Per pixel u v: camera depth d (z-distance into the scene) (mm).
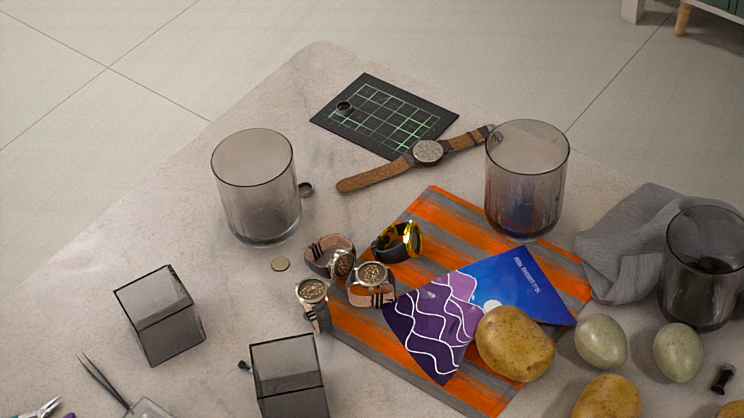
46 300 1380
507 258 1368
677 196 1417
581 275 1340
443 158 1507
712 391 1207
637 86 2718
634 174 2503
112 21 3092
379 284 1283
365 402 1238
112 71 2925
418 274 1362
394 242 1403
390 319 1314
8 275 2429
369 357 1279
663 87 2709
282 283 1372
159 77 2888
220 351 1304
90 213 2549
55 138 2750
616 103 2679
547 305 1311
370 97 1604
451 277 1354
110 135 2740
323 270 1349
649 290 1288
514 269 1355
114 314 1355
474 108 1575
